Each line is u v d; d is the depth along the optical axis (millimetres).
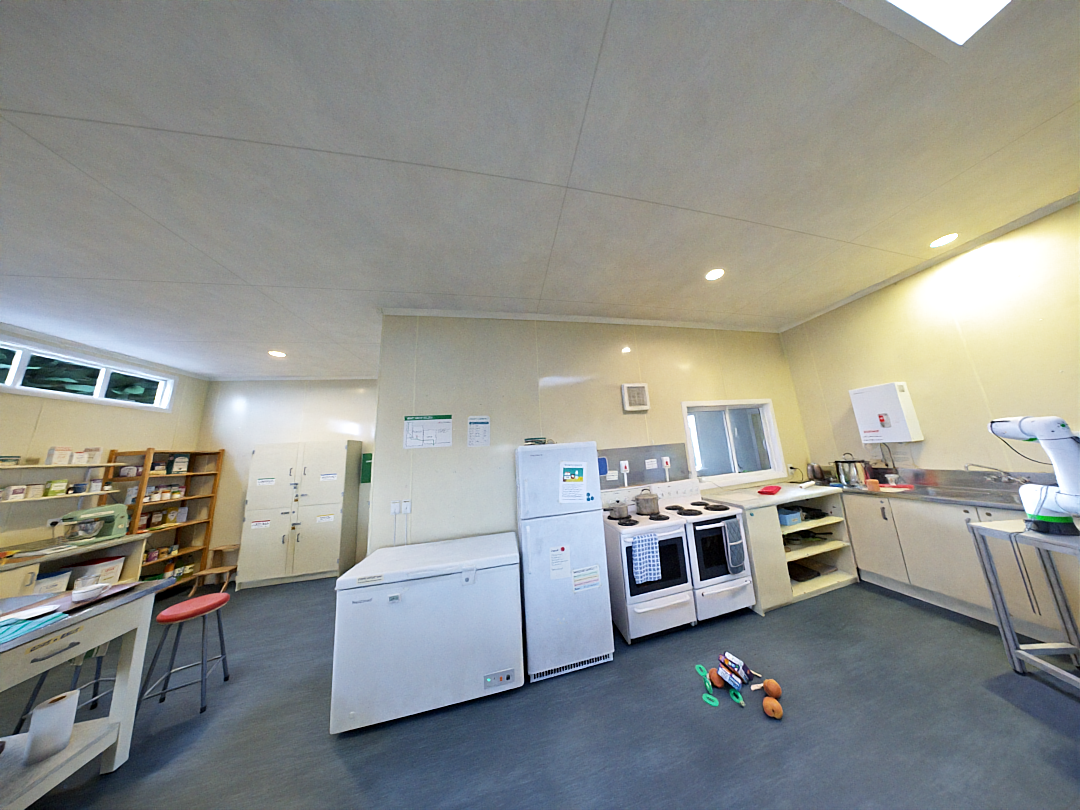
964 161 1465
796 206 1734
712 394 3325
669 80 1072
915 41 968
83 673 1937
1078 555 1215
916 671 1535
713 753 1233
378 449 2346
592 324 3125
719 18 907
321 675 1864
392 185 1415
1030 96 1161
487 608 1697
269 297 2241
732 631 2046
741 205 1708
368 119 1119
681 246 2055
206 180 1282
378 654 1515
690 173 1478
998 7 895
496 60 978
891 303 2677
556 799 1107
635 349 3193
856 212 1804
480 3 840
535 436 2701
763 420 3521
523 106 1127
